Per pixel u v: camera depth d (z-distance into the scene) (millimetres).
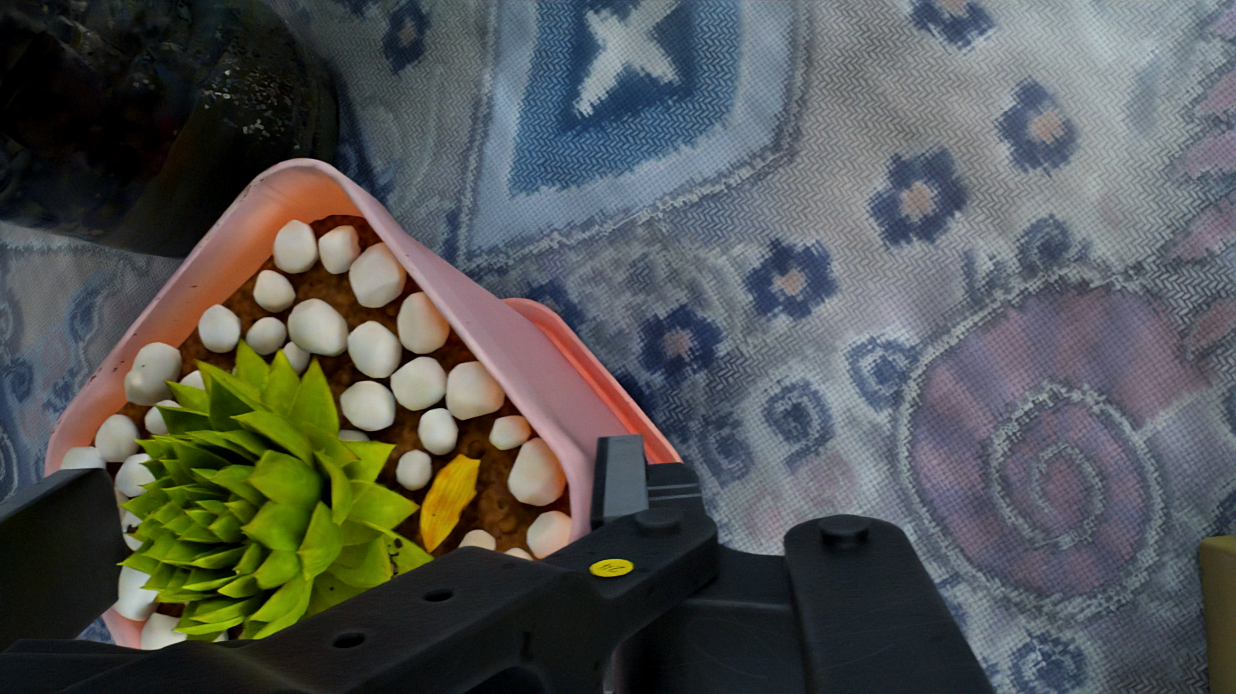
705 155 211
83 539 136
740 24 212
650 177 215
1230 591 139
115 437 152
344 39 247
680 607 93
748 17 211
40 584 123
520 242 223
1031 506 176
